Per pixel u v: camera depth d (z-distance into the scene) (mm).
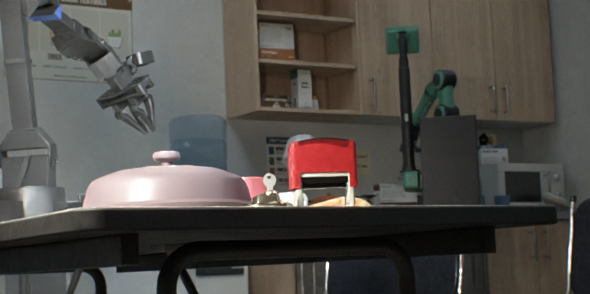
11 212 1871
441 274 2740
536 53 6223
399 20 5770
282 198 2057
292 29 5548
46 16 2103
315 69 5594
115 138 5255
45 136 1998
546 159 6362
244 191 1537
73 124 5159
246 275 5113
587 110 6100
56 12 2101
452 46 5926
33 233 1416
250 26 5360
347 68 5602
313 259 2072
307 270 4973
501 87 6064
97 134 5212
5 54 1990
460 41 5958
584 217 2426
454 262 2698
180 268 1501
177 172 1478
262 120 5665
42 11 2074
